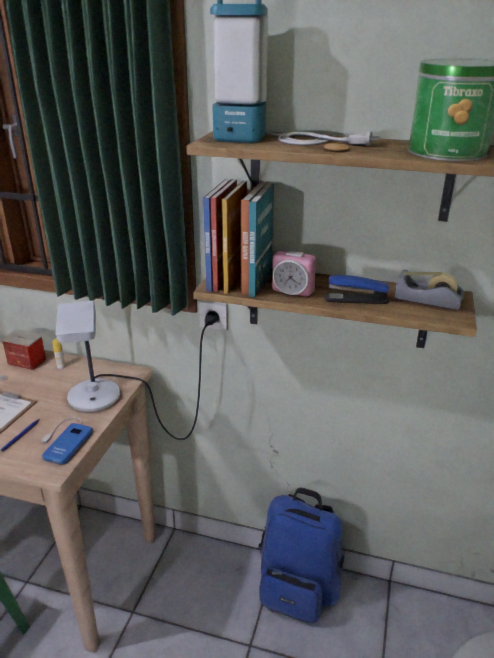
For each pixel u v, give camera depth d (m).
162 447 2.001
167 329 1.750
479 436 1.620
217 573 2.025
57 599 1.936
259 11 1.143
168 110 1.370
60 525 1.491
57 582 1.993
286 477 1.903
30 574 2.020
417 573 1.944
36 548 2.116
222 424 1.871
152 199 1.471
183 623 1.863
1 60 1.620
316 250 1.492
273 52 1.295
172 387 1.856
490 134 1.134
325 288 1.439
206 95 1.382
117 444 2.059
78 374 1.782
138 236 1.538
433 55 1.210
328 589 1.834
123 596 1.946
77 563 1.570
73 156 1.468
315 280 1.479
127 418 1.779
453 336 1.499
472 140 1.113
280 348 1.668
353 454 1.778
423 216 1.374
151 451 2.026
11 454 1.469
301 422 1.776
